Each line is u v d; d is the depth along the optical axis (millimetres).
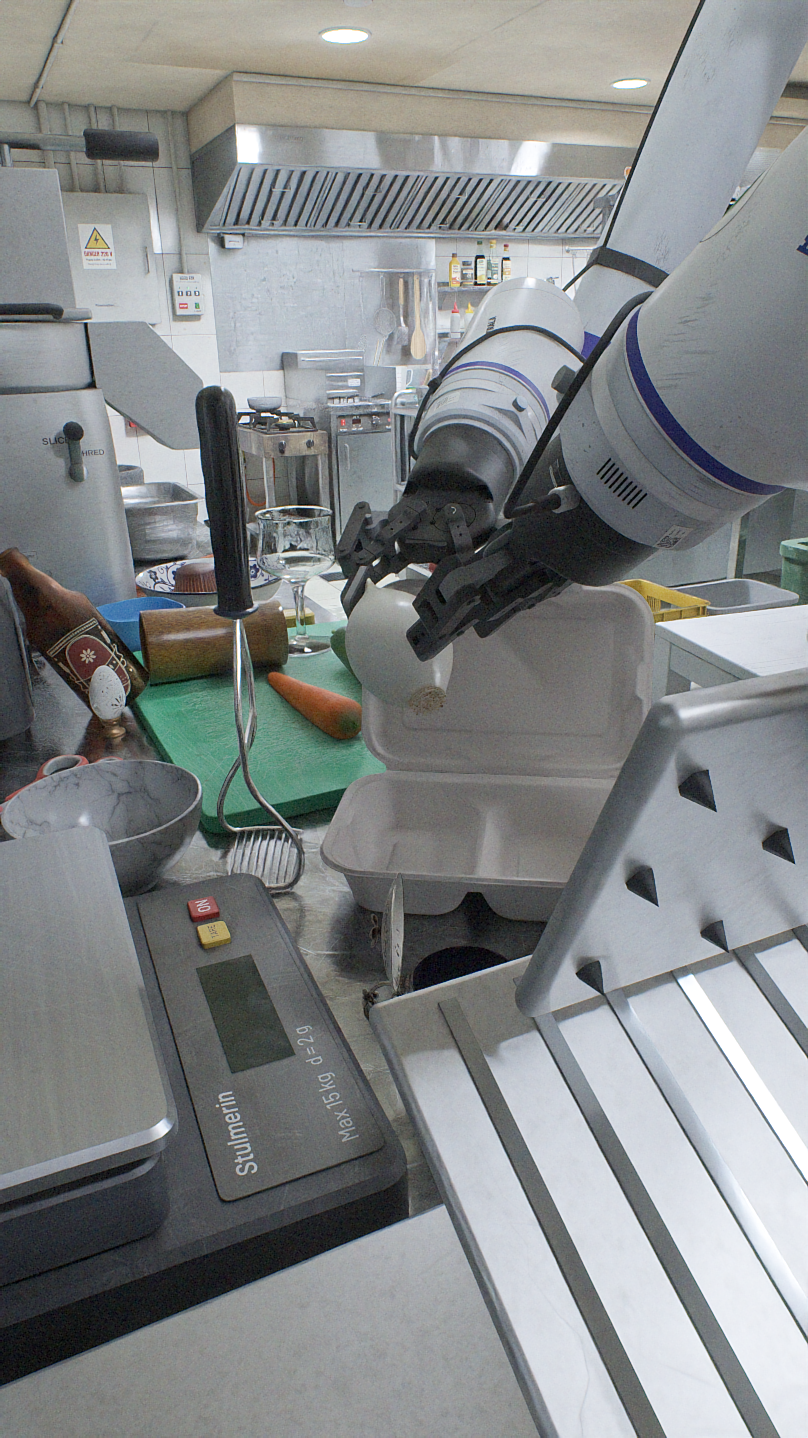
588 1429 152
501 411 716
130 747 896
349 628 630
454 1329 280
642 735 137
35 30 3510
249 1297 290
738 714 135
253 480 5672
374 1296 290
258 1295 291
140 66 4016
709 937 192
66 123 4636
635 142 5018
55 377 1117
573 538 452
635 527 422
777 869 185
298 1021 468
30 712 908
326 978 571
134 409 1215
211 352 5328
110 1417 259
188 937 534
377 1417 257
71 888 484
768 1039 207
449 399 729
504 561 485
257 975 501
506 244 5717
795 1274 174
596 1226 174
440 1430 254
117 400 1203
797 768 155
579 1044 199
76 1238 343
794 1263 175
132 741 909
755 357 345
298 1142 398
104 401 1183
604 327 903
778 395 350
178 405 1235
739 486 390
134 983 412
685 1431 154
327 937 610
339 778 791
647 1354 161
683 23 3596
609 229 885
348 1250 304
